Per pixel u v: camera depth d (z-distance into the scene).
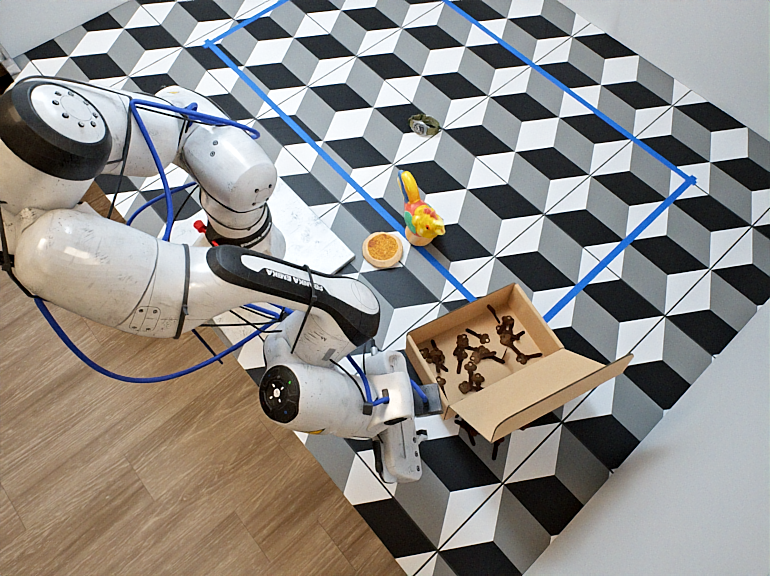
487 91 1.380
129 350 1.926
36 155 0.492
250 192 0.798
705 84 1.350
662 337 1.094
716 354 1.079
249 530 1.677
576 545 0.809
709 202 1.237
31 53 1.423
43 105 0.493
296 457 1.772
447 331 1.092
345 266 1.158
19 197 0.519
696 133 1.325
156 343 1.938
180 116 0.781
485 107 1.356
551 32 1.475
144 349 1.928
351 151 1.292
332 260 1.147
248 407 1.842
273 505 1.709
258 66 1.410
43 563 1.634
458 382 1.038
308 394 0.651
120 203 1.222
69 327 1.962
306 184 1.249
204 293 0.590
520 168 1.275
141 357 1.915
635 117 1.346
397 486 0.966
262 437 1.799
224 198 0.804
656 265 1.165
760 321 1.032
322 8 1.509
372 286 1.138
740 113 1.328
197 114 0.689
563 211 1.223
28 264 0.507
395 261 1.146
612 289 1.140
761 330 0.973
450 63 1.421
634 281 1.148
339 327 0.693
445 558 0.917
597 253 1.177
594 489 0.967
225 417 1.826
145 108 0.673
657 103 1.367
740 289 1.142
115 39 1.448
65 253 0.510
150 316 0.571
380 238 1.167
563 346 0.984
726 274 1.157
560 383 0.867
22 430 1.802
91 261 0.522
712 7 1.230
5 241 0.527
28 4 1.351
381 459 0.772
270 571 1.629
